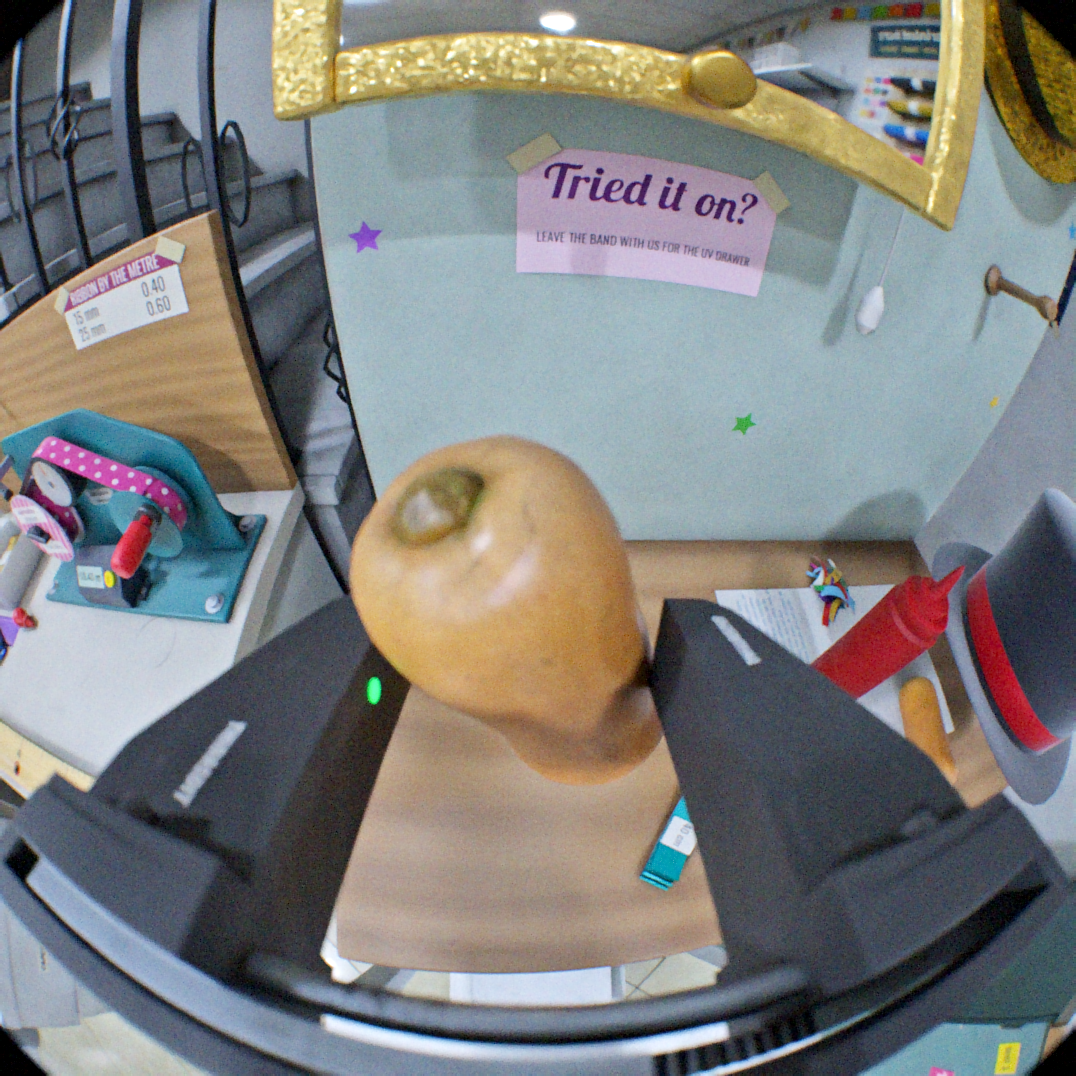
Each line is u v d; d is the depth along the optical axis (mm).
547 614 58
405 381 303
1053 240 117
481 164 187
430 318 266
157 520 220
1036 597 166
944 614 203
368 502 637
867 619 262
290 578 418
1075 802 294
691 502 420
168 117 447
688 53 85
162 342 251
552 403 327
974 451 354
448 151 178
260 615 333
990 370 263
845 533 471
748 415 337
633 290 256
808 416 335
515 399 323
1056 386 472
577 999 471
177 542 272
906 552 482
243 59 413
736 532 460
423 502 58
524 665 61
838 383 306
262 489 397
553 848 271
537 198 206
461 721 332
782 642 389
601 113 161
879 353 277
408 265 234
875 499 423
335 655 71
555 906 241
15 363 194
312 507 495
